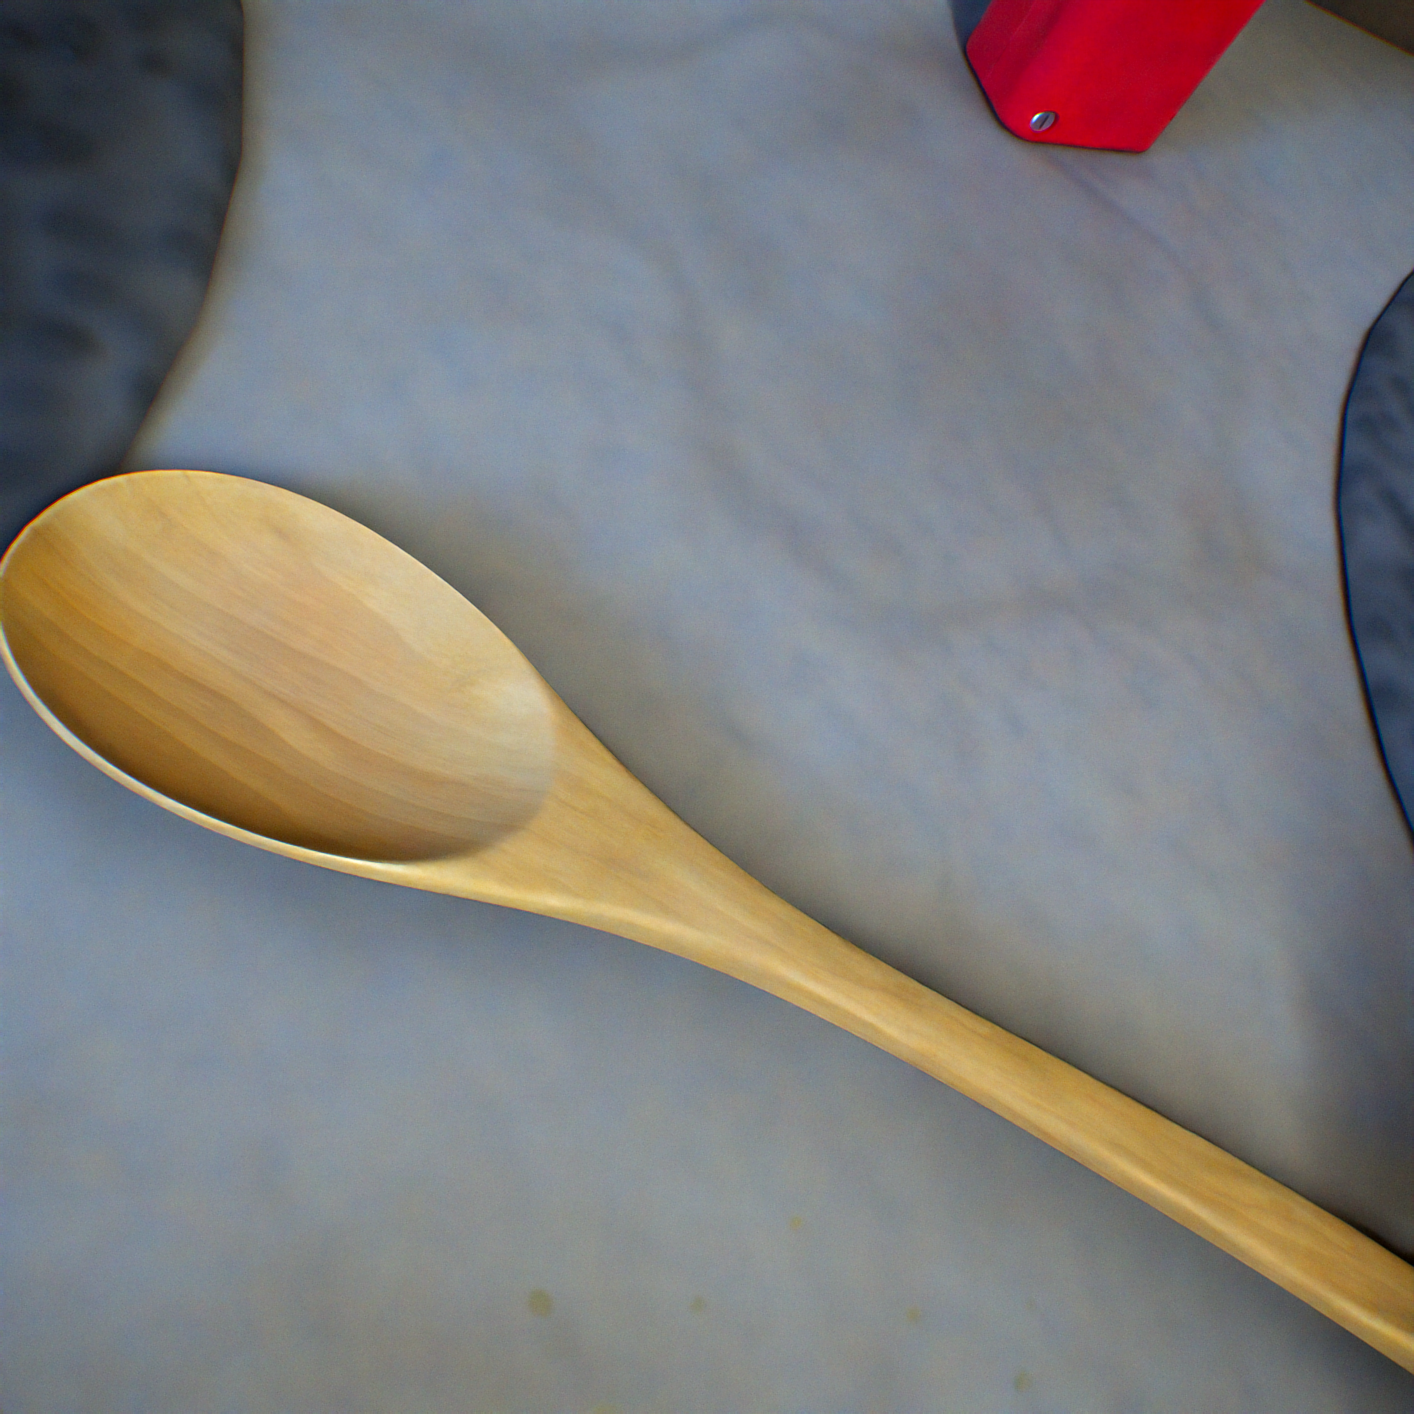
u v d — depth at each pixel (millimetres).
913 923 207
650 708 208
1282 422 300
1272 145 354
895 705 225
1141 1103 208
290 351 213
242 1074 163
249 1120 161
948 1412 176
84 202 206
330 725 182
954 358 270
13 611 167
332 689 185
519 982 181
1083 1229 195
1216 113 351
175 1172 156
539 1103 175
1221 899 232
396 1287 159
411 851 170
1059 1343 186
